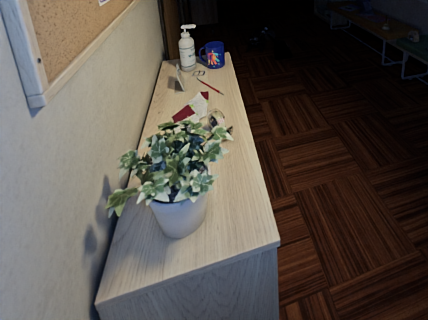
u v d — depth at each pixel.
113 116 0.612
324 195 1.515
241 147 0.742
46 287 0.336
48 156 0.365
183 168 0.466
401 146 1.856
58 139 0.391
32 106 0.335
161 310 0.476
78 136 0.449
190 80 1.091
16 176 0.304
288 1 5.966
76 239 0.414
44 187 0.350
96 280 0.464
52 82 0.363
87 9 0.500
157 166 0.498
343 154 1.796
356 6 3.842
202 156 0.505
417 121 2.101
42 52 0.352
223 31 4.146
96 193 0.494
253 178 0.646
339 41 3.695
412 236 1.303
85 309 0.420
